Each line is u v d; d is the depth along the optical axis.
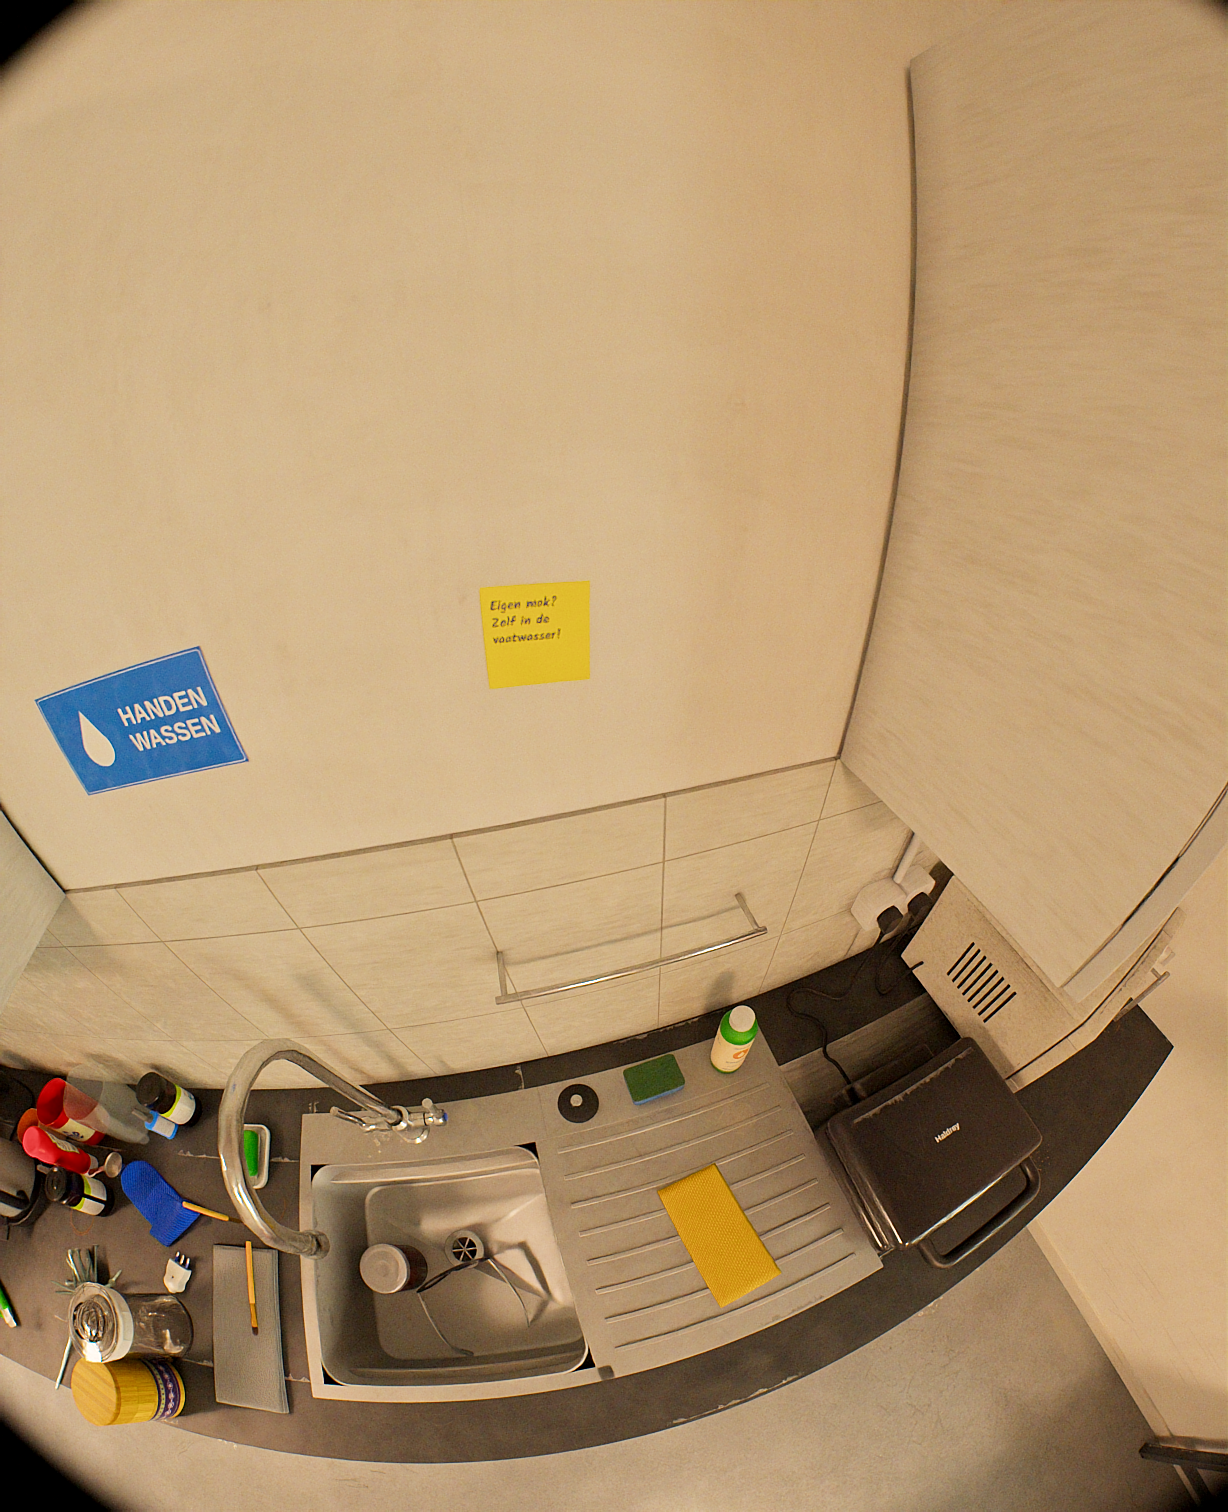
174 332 0.126
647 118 0.137
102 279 0.079
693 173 0.168
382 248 0.152
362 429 0.210
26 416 0.094
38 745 0.194
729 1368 0.276
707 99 0.132
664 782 0.434
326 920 0.385
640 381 0.246
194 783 0.277
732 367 0.255
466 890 0.420
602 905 0.494
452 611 0.291
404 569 0.265
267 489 0.205
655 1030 0.735
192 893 0.315
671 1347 0.305
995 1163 0.398
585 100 0.122
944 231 0.184
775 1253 0.414
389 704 0.309
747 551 0.335
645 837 0.455
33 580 0.147
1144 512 0.155
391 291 0.170
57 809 0.224
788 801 0.497
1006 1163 0.393
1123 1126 0.583
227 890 0.328
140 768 0.249
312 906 0.371
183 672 0.234
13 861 0.190
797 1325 0.320
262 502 0.208
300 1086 0.558
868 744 0.437
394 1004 0.489
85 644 0.189
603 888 0.478
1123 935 0.197
